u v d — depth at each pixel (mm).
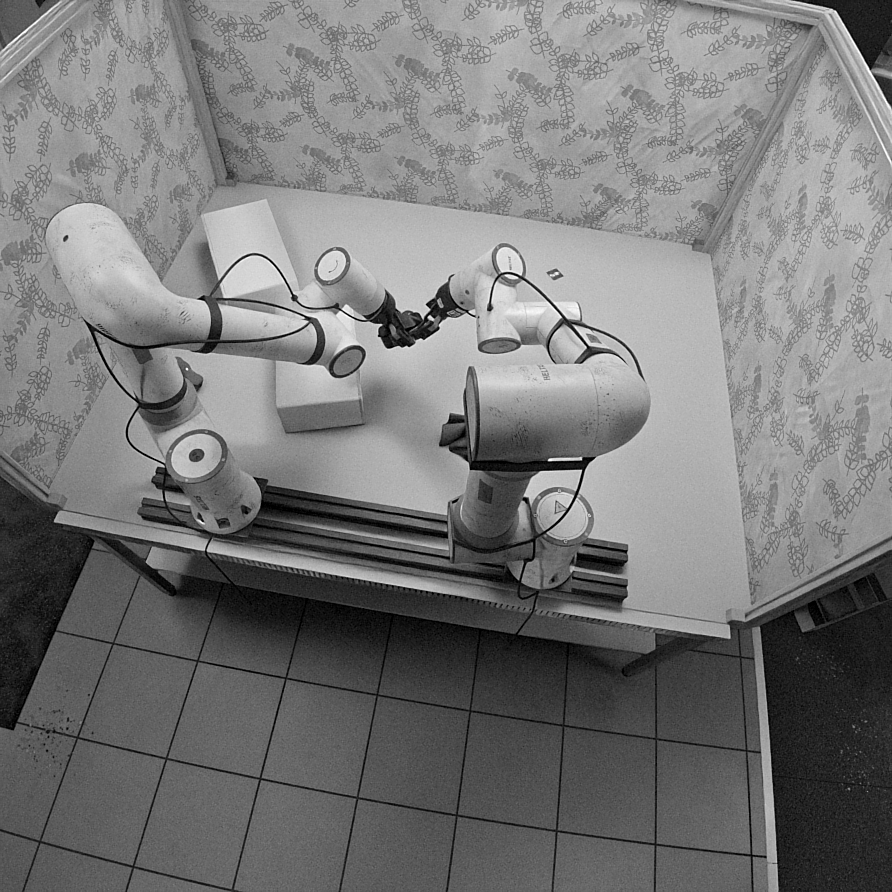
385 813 1667
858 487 946
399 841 1632
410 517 1275
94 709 1768
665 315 1656
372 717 1801
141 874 1553
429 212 1838
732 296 1587
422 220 1817
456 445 1385
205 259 1696
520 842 1642
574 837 1652
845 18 3026
